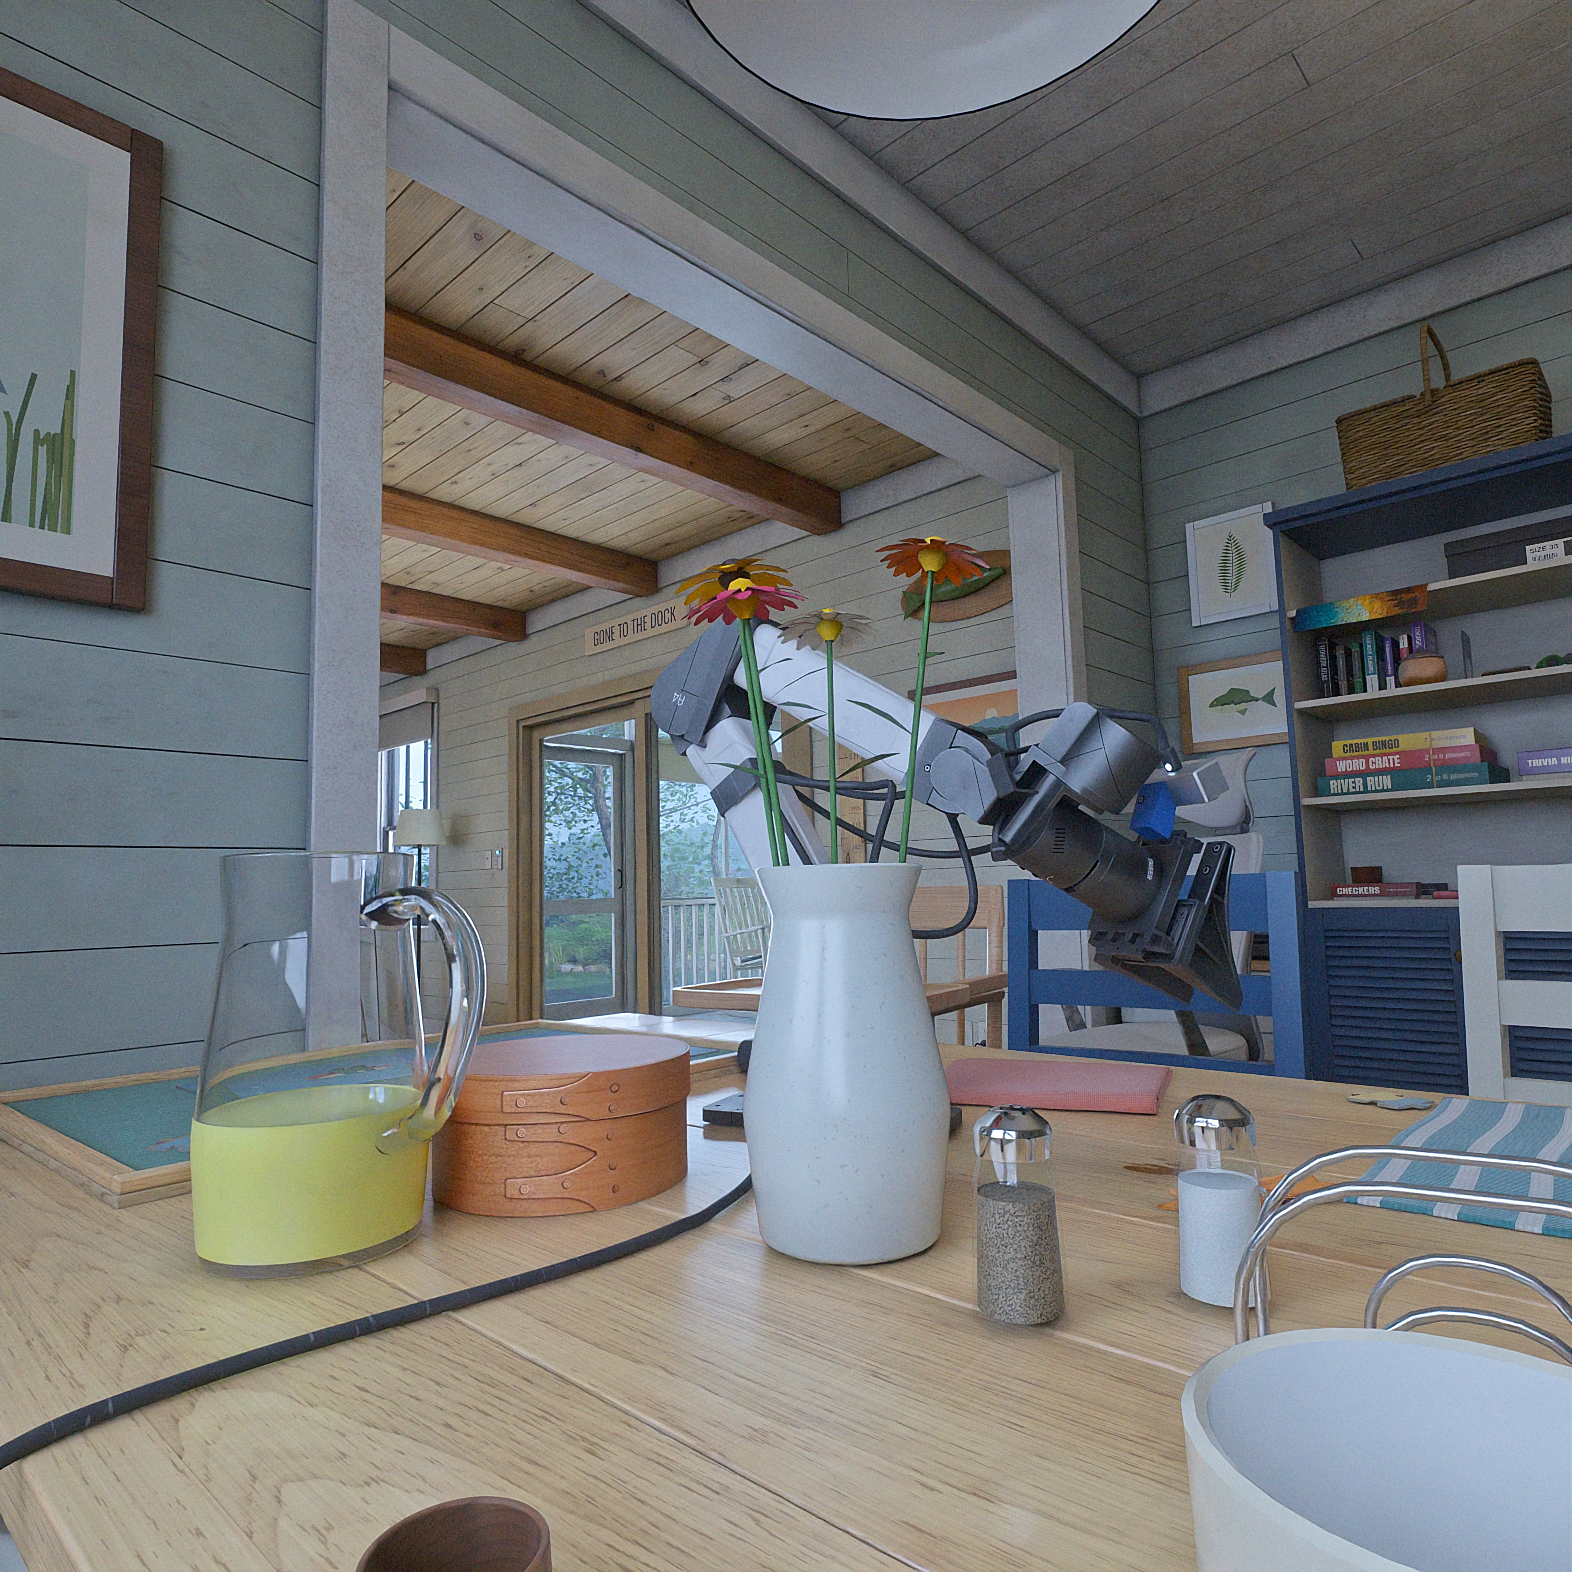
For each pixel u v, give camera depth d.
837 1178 0.482
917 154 2.458
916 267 2.614
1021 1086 0.895
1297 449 3.216
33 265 1.180
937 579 0.615
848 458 4.179
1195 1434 0.159
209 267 1.341
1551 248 2.769
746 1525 0.291
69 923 1.166
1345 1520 0.187
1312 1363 0.191
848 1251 0.483
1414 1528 0.186
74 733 1.185
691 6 0.776
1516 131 2.436
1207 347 3.385
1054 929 1.491
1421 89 2.297
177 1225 0.581
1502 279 2.843
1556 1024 1.127
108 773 1.207
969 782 0.710
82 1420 0.352
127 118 1.284
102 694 1.209
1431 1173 0.604
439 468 4.168
